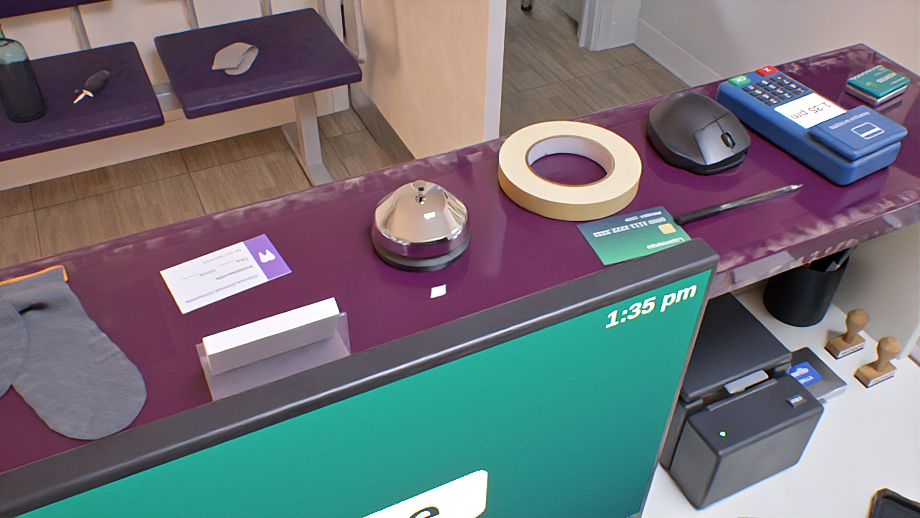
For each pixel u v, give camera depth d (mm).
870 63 944
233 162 2616
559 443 585
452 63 1945
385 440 489
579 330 507
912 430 955
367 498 519
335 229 712
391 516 545
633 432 625
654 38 3129
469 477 559
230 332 545
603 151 774
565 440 586
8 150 1905
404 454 507
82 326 620
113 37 2370
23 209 2427
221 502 456
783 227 723
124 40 2389
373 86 2567
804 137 780
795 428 842
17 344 603
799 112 806
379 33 2370
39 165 2502
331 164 2616
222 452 431
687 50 2985
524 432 554
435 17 1960
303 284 661
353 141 2714
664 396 611
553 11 3445
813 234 716
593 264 684
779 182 772
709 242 706
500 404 520
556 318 490
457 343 469
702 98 795
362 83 2667
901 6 2158
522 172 744
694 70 2971
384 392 460
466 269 677
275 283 661
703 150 771
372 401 460
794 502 883
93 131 1966
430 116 2181
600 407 579
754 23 2649
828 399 983
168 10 2392
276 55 2224
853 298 1071
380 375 452
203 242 697
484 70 1795
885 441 943
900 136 763
